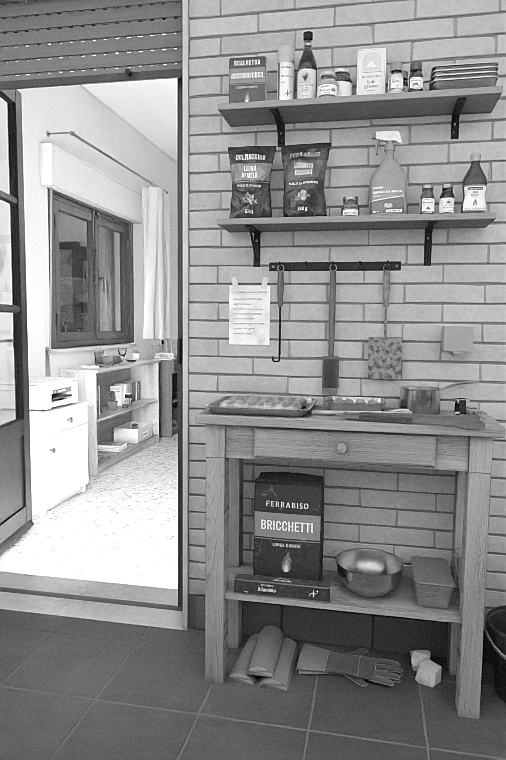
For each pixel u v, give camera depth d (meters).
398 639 2.088
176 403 6.599
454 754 1.606
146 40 2.159
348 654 2.015
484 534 1.699
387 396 2.030
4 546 2.928
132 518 3.487
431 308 1.975
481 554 1.706
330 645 2.139
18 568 2.770
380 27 1.928
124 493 3.991
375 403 1.855
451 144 1.918
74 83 2.226
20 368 3.144
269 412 1.790
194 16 2.041
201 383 2.154
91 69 2.215
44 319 4.199
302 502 1.883
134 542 3.110
